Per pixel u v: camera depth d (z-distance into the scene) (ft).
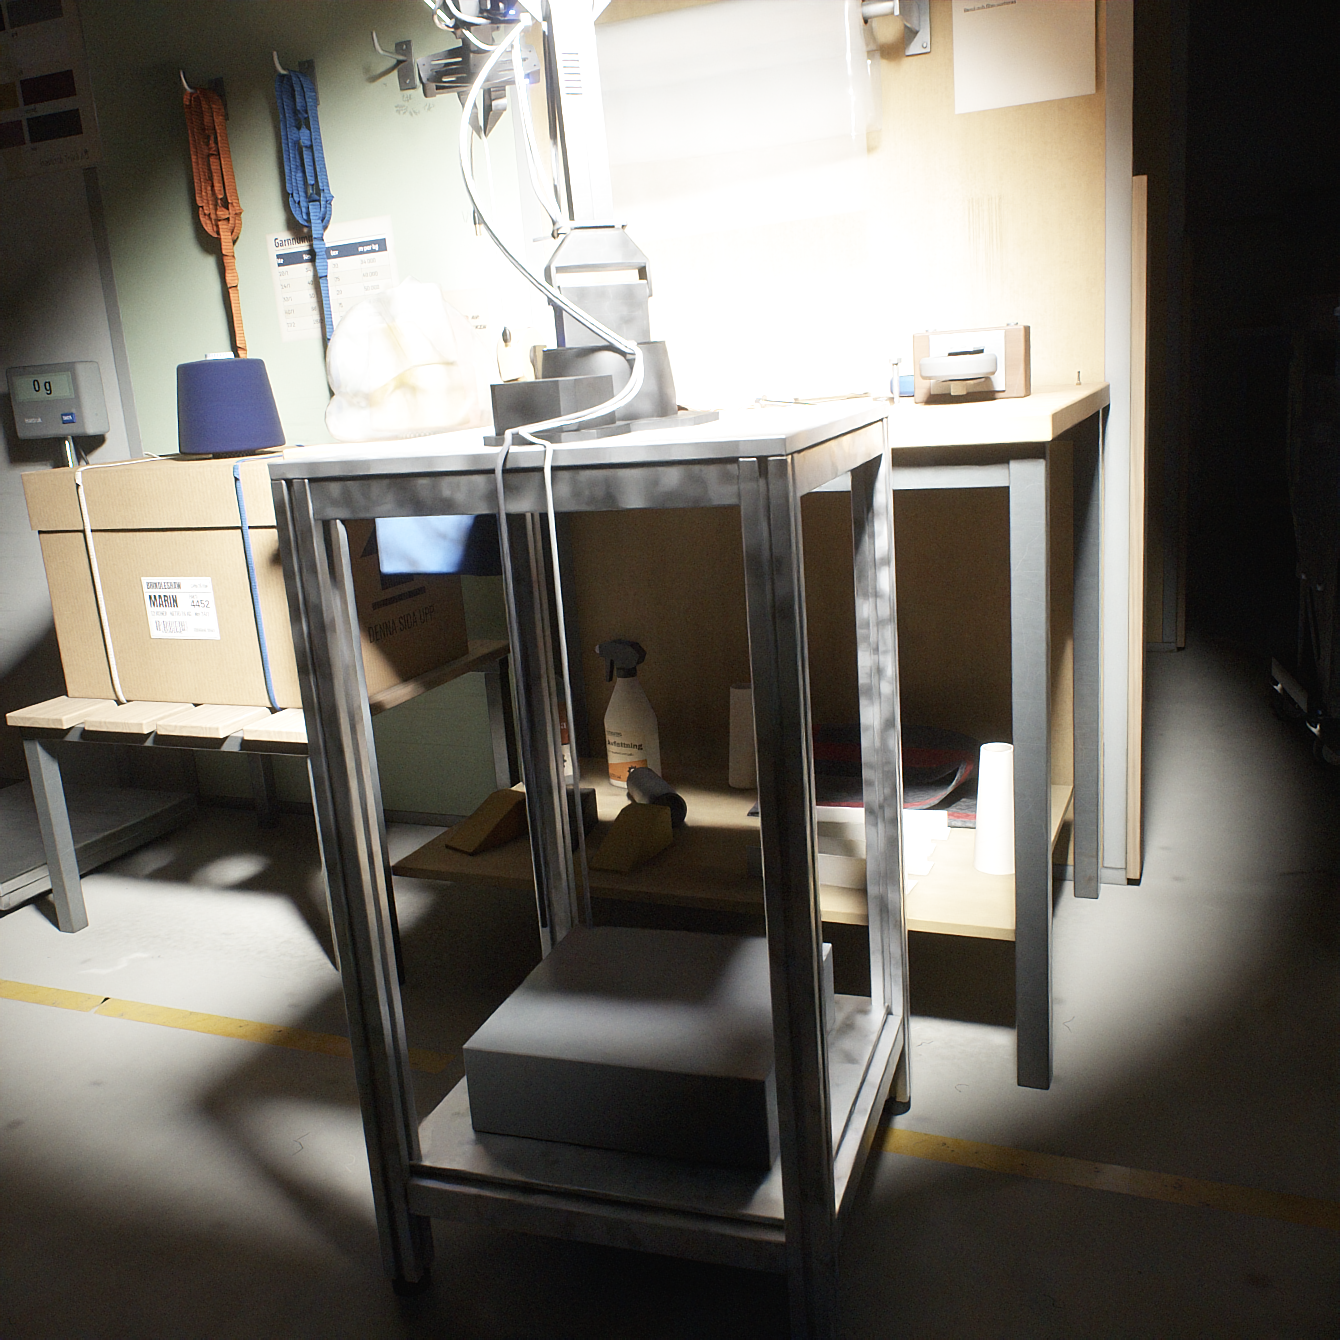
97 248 9.121
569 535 8.222
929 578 7.397
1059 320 6.798
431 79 5.324
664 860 6.501
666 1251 4.112
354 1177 5.218
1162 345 11.853
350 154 8.176
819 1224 3.898
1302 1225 4.539
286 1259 4.759
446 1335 4.323
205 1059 6.227
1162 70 11.324
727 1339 4.213
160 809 9.194
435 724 8.992
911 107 6.826
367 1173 5.237
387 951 4.277
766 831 3.639
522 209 7.809
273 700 7.116
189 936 7.649
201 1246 4.866
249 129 8.417
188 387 7.187
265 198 8.496
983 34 6.595
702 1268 4.549
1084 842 7.178
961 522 7.250
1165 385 11.924
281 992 6.856
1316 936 6.619
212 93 8.317
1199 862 7.624
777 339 7.404
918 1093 5.505
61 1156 5.515
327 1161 5.338
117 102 8.765
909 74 6.791
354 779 4.086
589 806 6.945
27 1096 6.014
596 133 4.138
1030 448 4.850
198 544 7.074
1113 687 7.140
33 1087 6.089
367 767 4.156
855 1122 4.544
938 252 6.950
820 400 7.083
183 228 8.805
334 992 6.811
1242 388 17.851
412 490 3.740
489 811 6.967
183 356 9.066
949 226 6.896
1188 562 16.998
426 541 5.672
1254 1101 5.273
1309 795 8.544
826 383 7.356
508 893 7.927
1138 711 7.071
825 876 6.051
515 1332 4.313
